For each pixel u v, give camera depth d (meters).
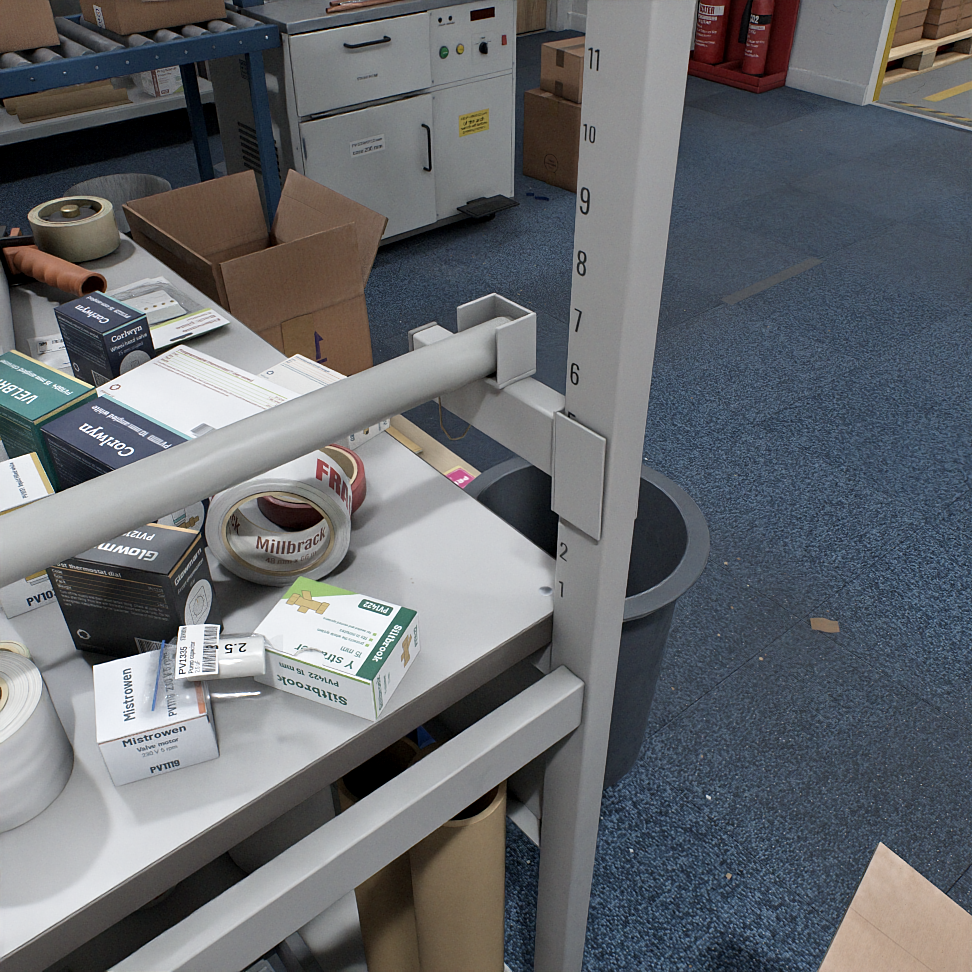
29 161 4.085
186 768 0.613
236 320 1.085
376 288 3.145
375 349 2.830
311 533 0.765
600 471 0.597
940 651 1.895
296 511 0.786
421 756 0.836
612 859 1.542
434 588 0.743
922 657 1.883
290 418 0.561
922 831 1.583
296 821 1.218
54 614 0.720
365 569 0.760
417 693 0.661
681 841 1.568
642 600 0.901
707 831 1.582
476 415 0.695
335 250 1.286
